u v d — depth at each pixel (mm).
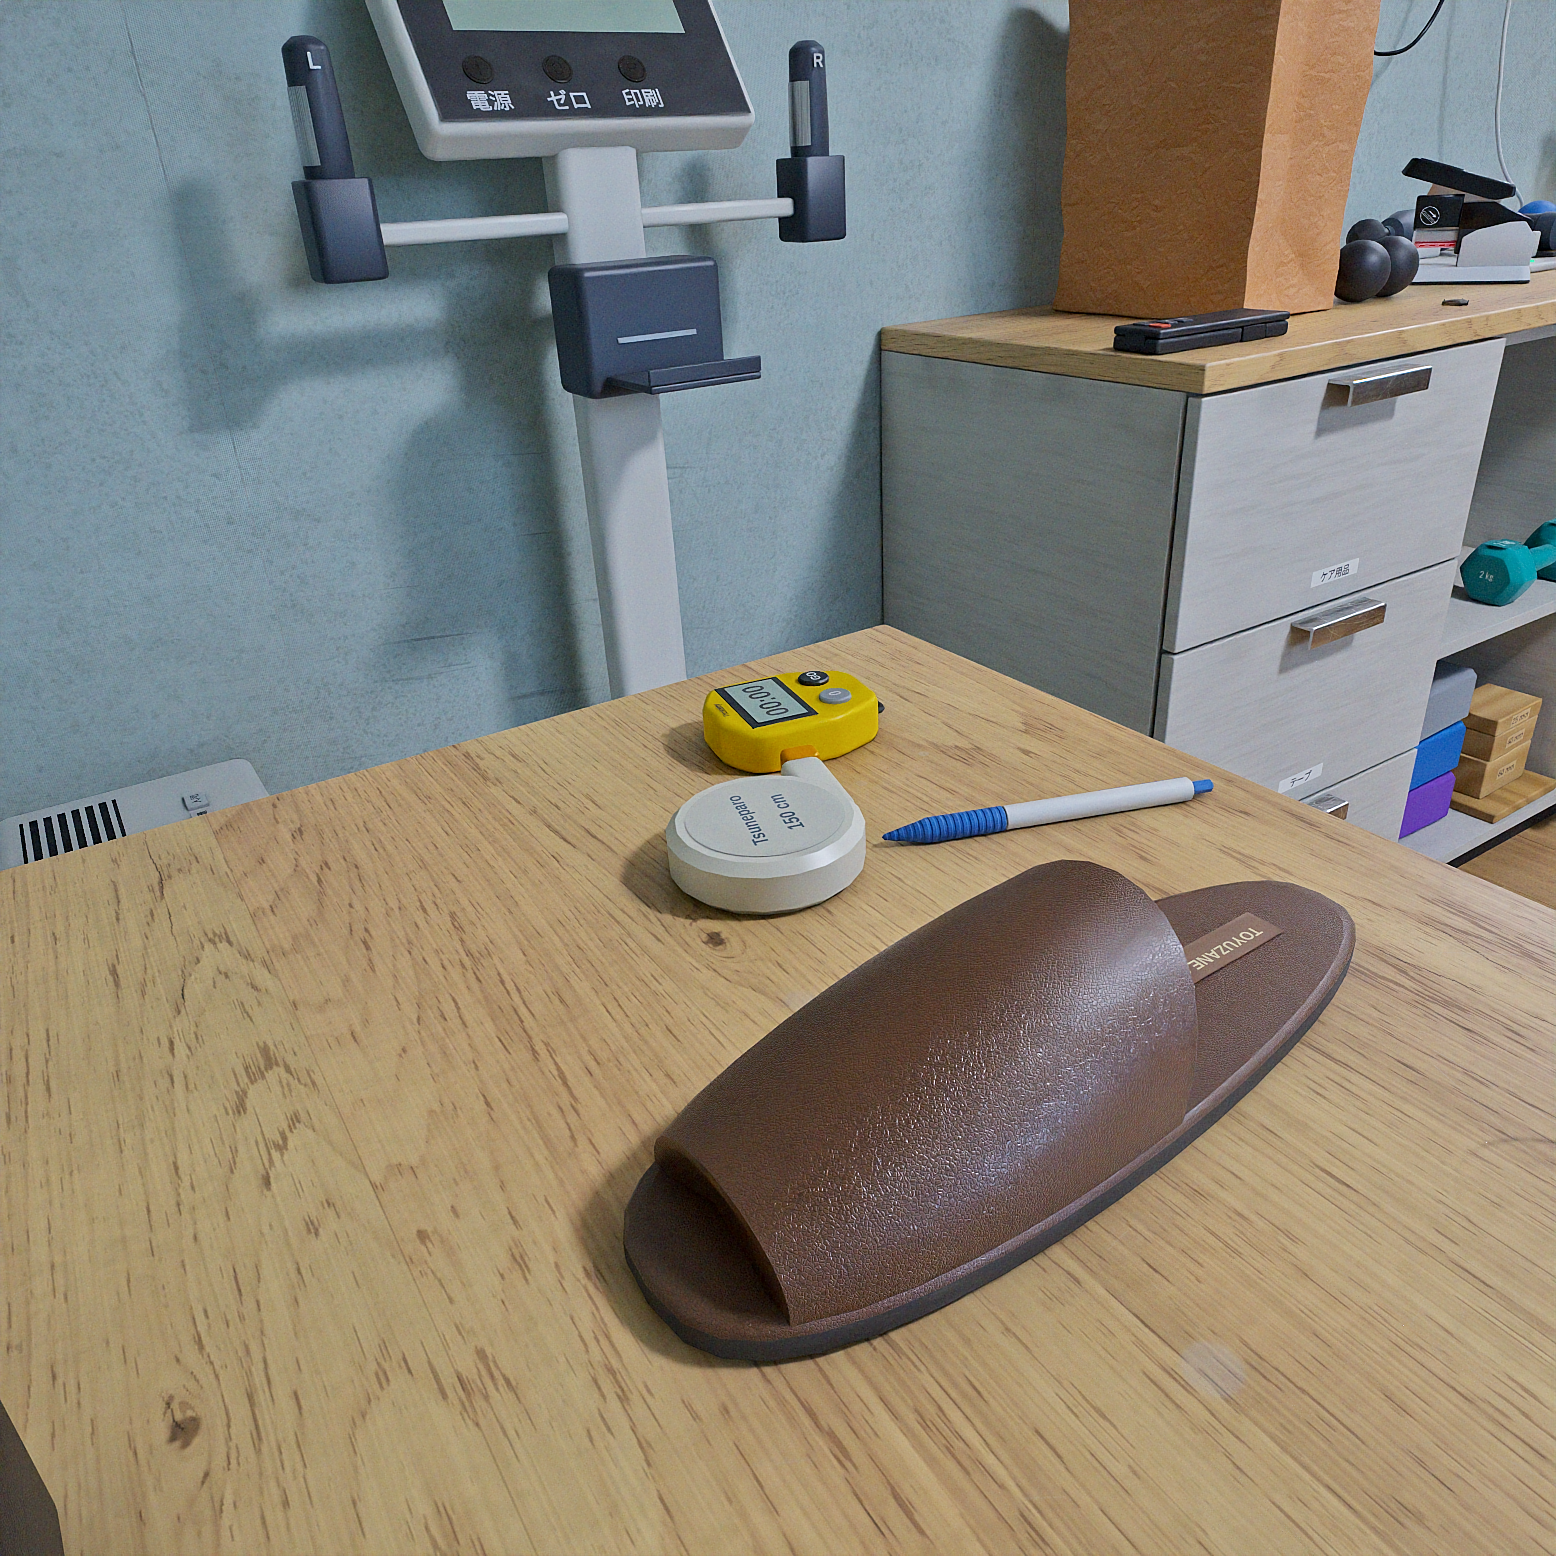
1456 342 1164
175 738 1076
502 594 1197
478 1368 269
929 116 1268
